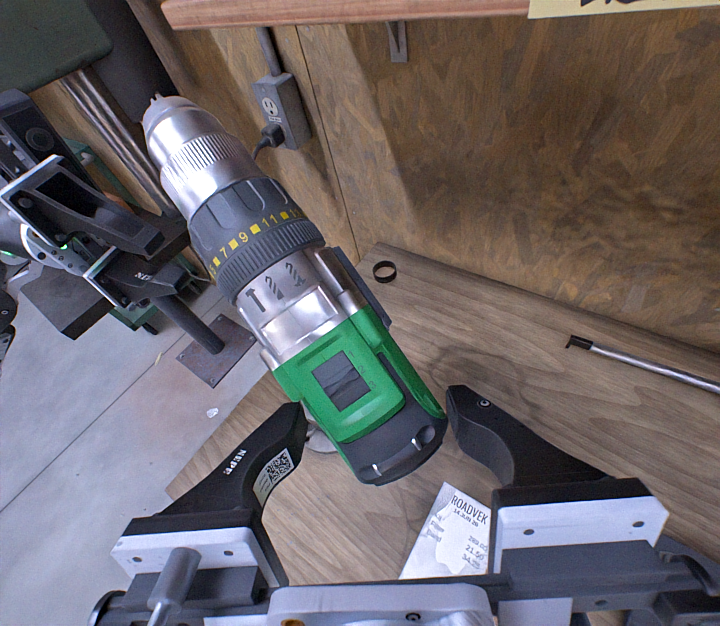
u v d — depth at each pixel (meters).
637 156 0.357
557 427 0.456
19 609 1.255
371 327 0.146
